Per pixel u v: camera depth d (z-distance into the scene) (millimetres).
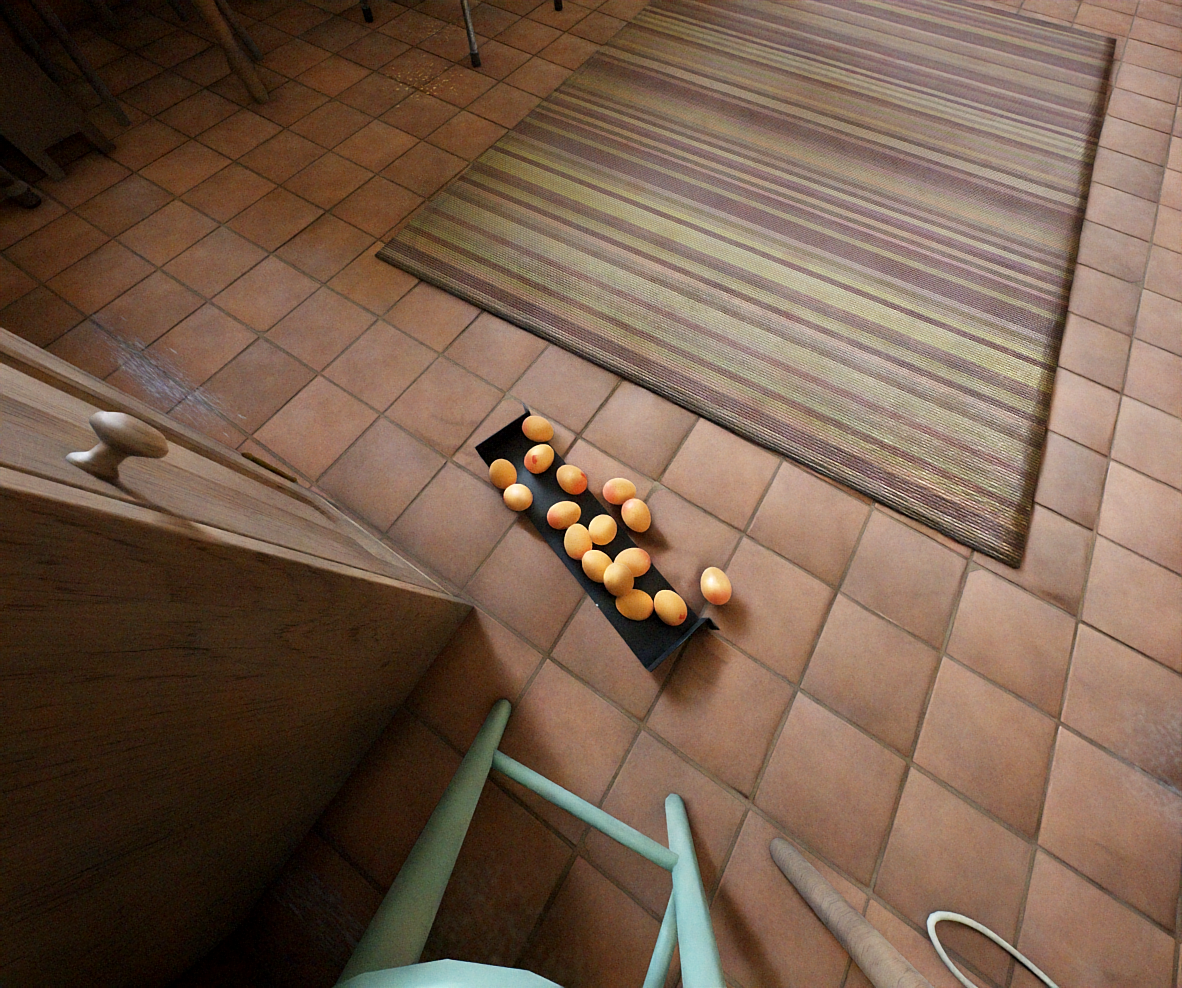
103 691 173
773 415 724
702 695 564
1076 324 817
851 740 545
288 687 293
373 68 1136
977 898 486
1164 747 546
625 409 733
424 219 903
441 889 236
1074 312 829
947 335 795
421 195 944
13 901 190
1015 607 611
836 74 1134
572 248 873
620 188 947
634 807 516
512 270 848
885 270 858
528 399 739
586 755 536
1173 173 998
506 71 1137
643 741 543
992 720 556
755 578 624
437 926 472
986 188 960
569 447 706
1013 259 874
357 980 152
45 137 903
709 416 722
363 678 399
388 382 750
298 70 1129
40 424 188
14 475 124
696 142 1015
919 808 518
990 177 975
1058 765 537
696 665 578
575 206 923
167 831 262
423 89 1100
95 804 201
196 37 1187
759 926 475
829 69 1143
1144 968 465
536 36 1208
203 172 964
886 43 1198
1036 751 543
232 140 1011
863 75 1135
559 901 481
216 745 258
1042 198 949
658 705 559
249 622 226
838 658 583
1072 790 527
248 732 280
